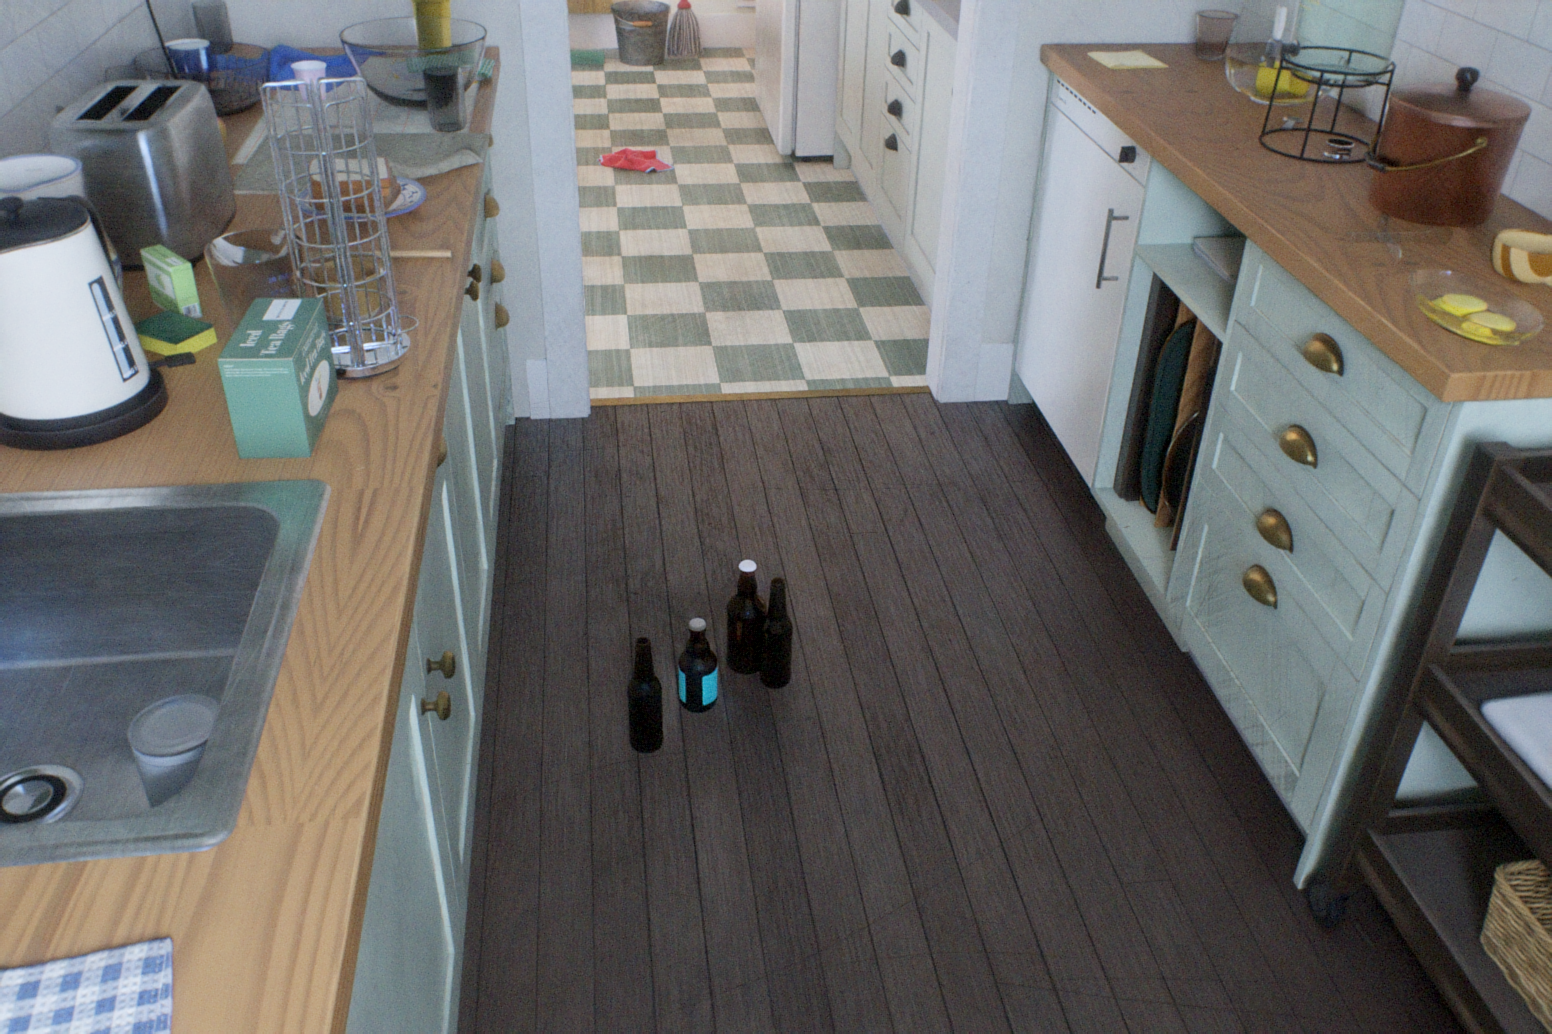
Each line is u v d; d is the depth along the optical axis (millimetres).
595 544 2881
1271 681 2178
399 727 1360
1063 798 2267
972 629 2661
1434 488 1710
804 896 2072
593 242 4374
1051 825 2213
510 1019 1871
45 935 861
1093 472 2911
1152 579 2618
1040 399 3233
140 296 1709
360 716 1045
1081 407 2958
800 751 2348
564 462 3172
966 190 3173
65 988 820
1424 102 2002
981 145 3118
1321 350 1925
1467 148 1982
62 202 1364
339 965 847
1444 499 1721
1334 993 1945
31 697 1309
